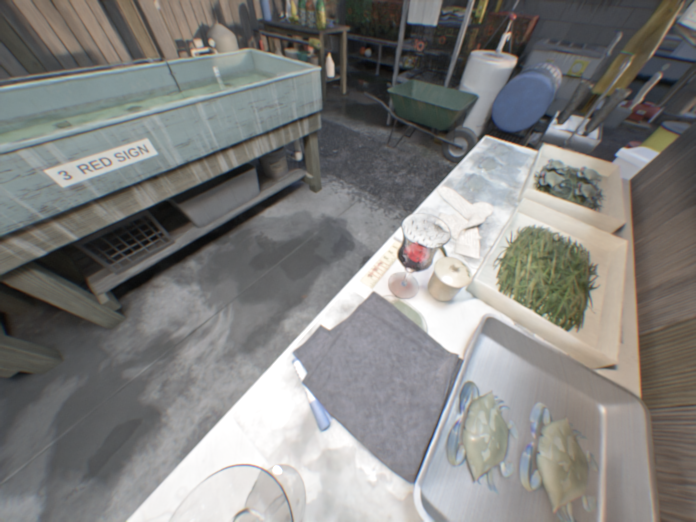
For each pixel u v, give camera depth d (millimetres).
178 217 1604
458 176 897
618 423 383
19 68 2287
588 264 619
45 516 860
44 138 759
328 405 384
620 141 3223
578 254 639
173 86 1462
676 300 502
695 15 560
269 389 417
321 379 400
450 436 375
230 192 1568
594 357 442
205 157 1210
